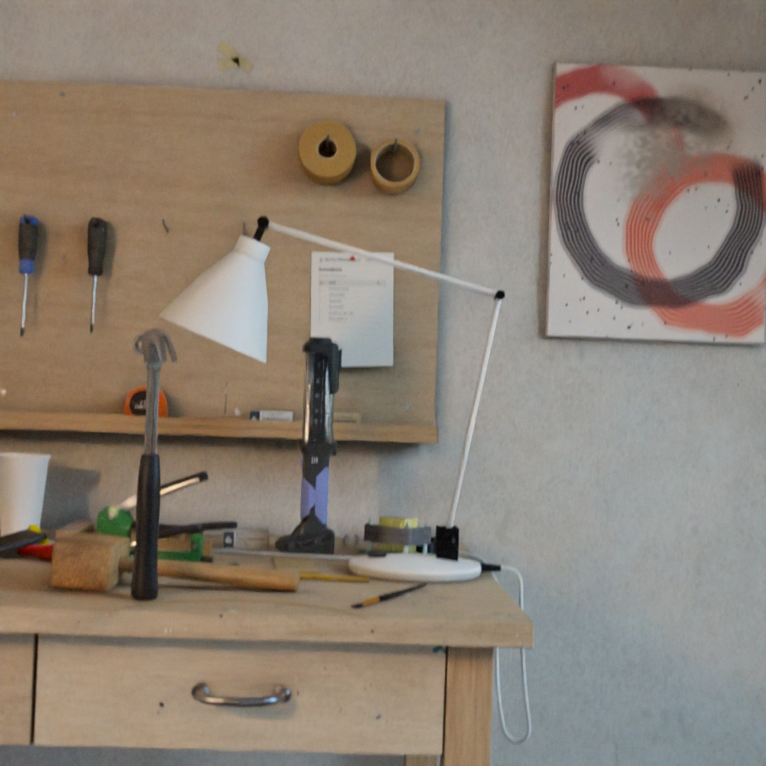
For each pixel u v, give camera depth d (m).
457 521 2.200
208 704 1.380
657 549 2.211
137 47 2.196
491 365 2.207
